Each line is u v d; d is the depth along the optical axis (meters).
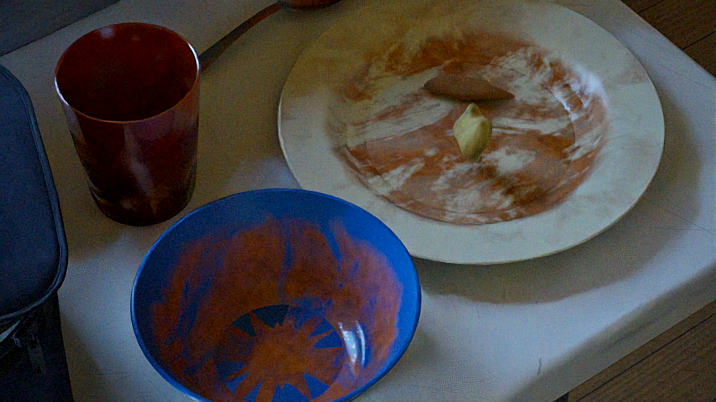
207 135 1.041
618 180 0.991
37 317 0.792
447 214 0.991
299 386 0.912
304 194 0.936
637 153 1.004
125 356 0.931
